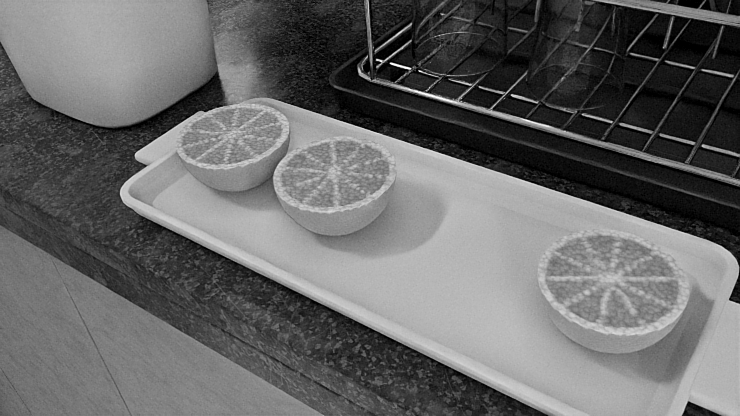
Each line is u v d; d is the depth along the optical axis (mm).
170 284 391
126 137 507
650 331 294
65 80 495
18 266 636
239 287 380
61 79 498
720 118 463
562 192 423
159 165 447
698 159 431
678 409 283
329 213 369
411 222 405
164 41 501
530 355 326
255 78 561
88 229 429
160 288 403
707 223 392
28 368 875
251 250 397
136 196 436
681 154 436
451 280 367
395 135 483
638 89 455
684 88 451
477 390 318
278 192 383
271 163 419
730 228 384
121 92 494
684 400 286
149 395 627
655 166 429
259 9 665
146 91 506
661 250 330
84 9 448
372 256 386
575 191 422
